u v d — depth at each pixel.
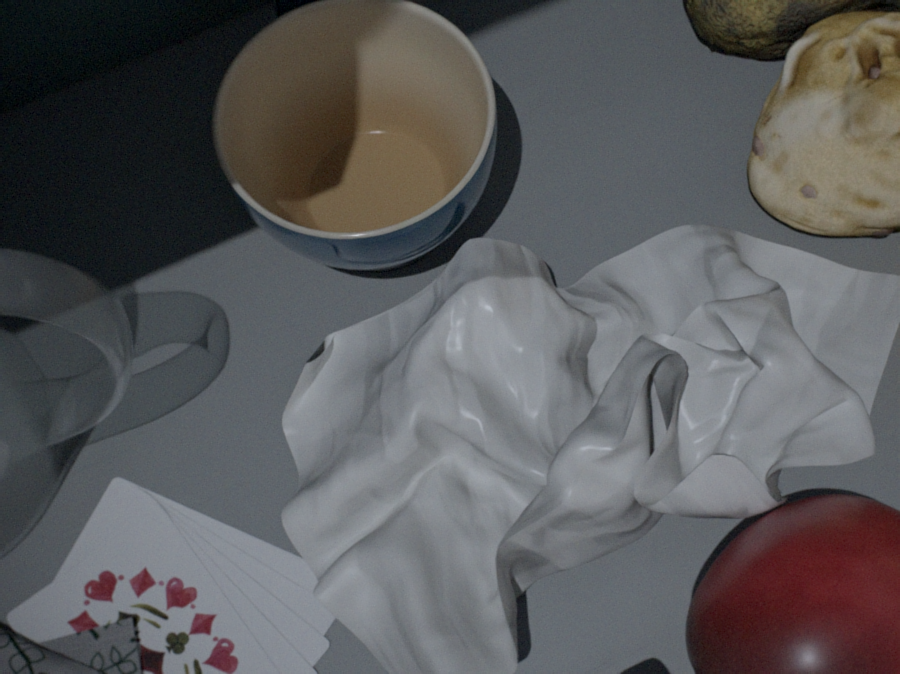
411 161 0.613
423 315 0.573
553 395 0.553
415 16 0.573
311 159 0.612
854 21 0.601
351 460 0.543
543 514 0.509
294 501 0.552
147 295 0.605
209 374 0.591
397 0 0.571
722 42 0.626
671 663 0.544
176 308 0.602
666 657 0.545
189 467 0.577
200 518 0.569
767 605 0.461
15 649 0.543
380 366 0.569
